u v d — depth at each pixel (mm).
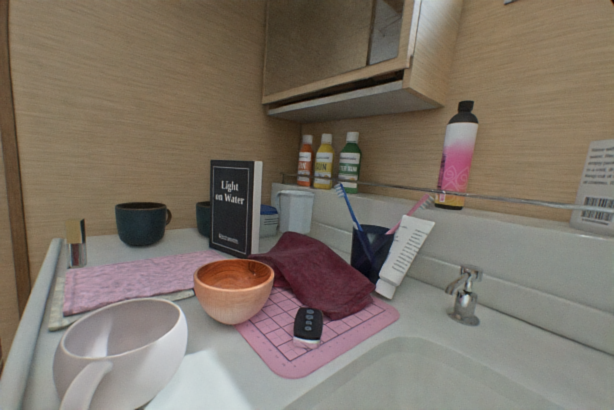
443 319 368
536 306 369
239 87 791
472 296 359
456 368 305
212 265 351
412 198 667
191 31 681
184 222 754
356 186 701
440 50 518
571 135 454
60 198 573
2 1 468
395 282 400
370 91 534
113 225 643
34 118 529
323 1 595
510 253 399
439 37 507
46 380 222
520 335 345
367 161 763
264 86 808
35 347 257
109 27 578
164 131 680
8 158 512
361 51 520
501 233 406
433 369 318
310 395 236
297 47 673
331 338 302
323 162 772
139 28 611
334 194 679
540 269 374
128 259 487
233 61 766
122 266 419
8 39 489
